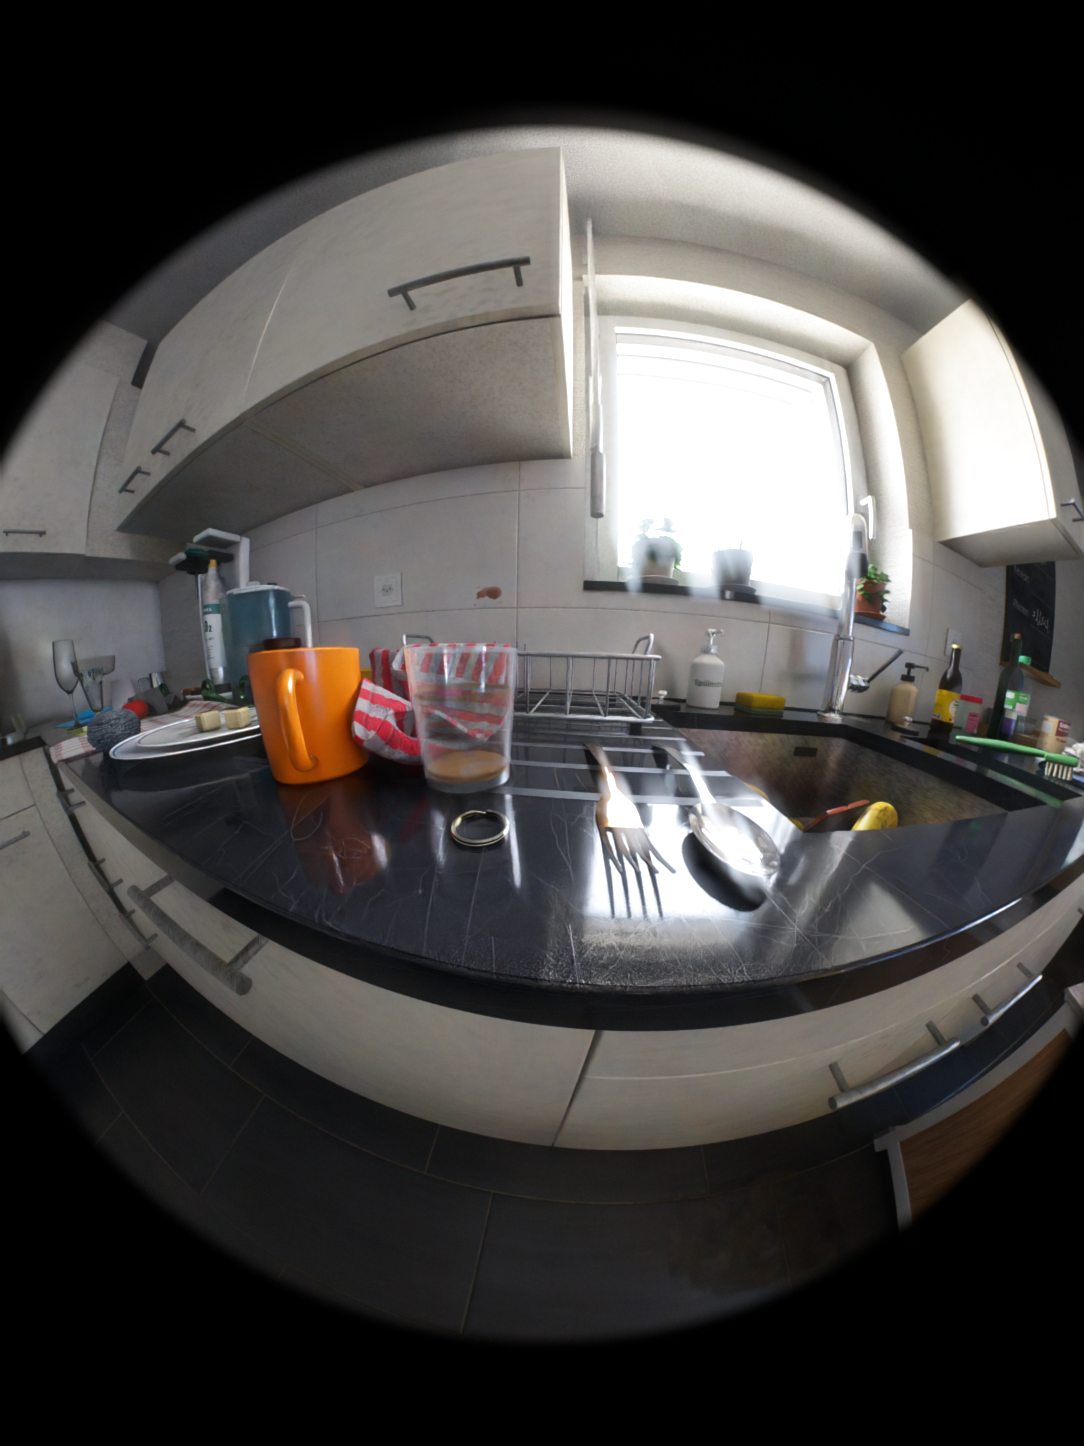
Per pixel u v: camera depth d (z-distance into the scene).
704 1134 0.216
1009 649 0.389
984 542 0.274
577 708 0.432
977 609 0.404
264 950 0.141
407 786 0.182
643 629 0.594
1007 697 0.288
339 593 0.644
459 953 0.075
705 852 0.122
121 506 0.280
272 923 0.081
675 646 0.595
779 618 0.544
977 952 0.079
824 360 0.365
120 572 0.490
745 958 0.069
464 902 0.094
